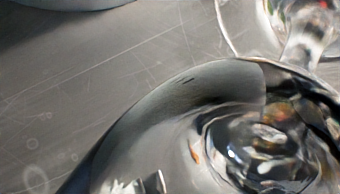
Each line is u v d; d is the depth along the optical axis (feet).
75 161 1.461
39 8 1.487
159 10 1.523
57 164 1.455
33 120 1.458
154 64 1.507
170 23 1.523
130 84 1.495
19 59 1.469
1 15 1.474
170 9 1.526
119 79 1.493
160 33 1.517
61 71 1.478
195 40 1.526
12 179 1.439
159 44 1.514
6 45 1.469
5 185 1.435
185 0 1.533
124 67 1.498
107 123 1.479
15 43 1.472
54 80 1.474
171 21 1.524
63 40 1.486
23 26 1.478
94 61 1.490
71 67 1.482
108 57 1.495
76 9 1.480
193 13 1.532
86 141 1.468
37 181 1.445
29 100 1.462
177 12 1.528
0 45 1.467
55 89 1.472
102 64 1.492
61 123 1.466
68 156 1.460
